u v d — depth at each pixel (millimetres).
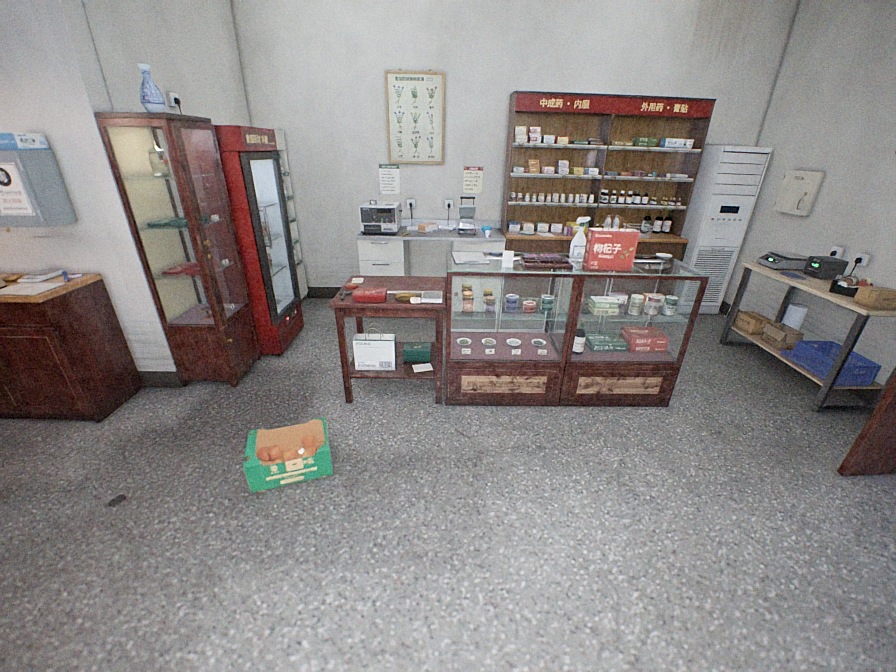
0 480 2009
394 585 1588
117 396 2602
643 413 2689
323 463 2075
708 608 1520
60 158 2163
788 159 3567
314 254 4395
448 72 3648
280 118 3793
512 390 2678
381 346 2642
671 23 3494
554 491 2053
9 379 2287
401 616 1480
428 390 2896
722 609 1516
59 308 2185
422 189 4108
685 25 3501
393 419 2577
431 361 2851
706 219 3955
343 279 4530
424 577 1621
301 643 1386
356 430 2467
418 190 4112
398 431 2468
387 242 3774
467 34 3518
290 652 1359
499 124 3848
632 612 1506
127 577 1578
